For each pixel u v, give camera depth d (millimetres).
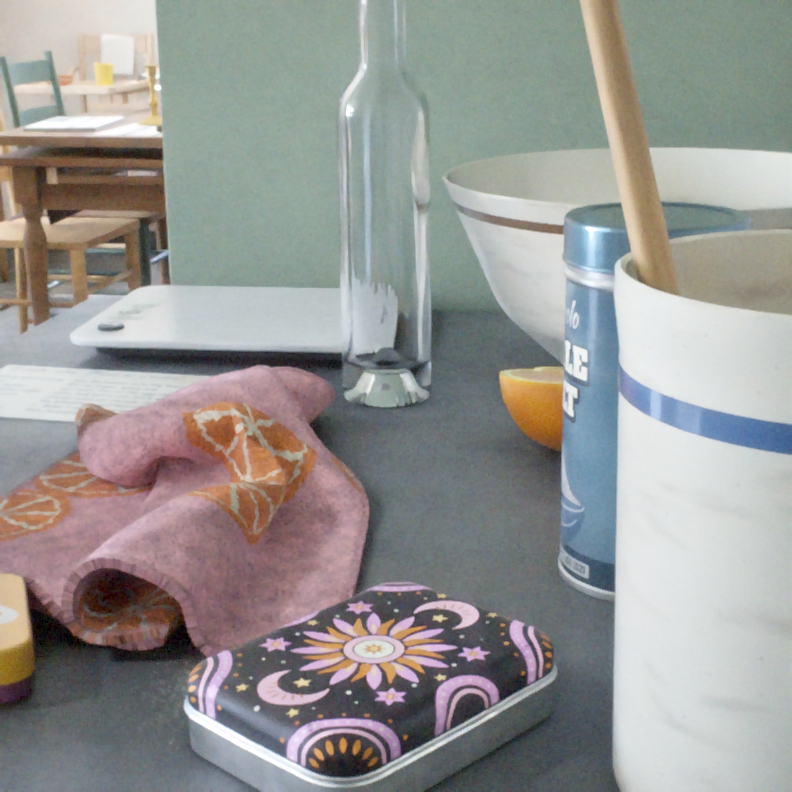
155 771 456
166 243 4848
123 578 583
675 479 378
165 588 519
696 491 373
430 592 518
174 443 669
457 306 1087
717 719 384
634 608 407
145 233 4386
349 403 846
